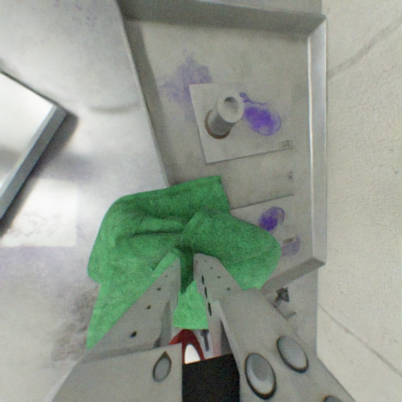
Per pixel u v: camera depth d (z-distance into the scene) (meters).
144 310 0.050
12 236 0.108
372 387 0.210
